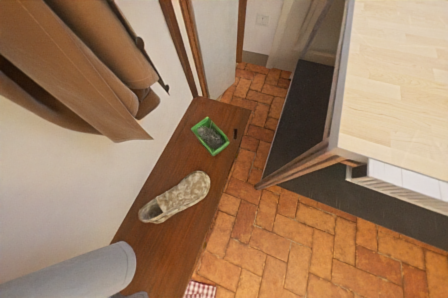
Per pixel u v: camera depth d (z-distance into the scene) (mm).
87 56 157
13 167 247
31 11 112
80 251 427
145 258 506
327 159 288
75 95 181
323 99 1034
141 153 540
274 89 1385
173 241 523
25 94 176
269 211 974
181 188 514
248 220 957
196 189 528
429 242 685
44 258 340
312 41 1066
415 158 204
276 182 602
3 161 235
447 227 706
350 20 350
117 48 189
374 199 767
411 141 214
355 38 309
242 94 1377
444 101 239
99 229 467
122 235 537
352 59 285
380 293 793
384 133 221
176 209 525
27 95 179
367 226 918
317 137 920
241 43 1349
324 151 266
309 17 1049
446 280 803
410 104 239
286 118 984
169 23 449
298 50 1259
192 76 668
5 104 219
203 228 535
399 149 210
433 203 202
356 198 772
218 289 826
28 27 117
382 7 350
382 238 890
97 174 399
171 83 575
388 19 331
